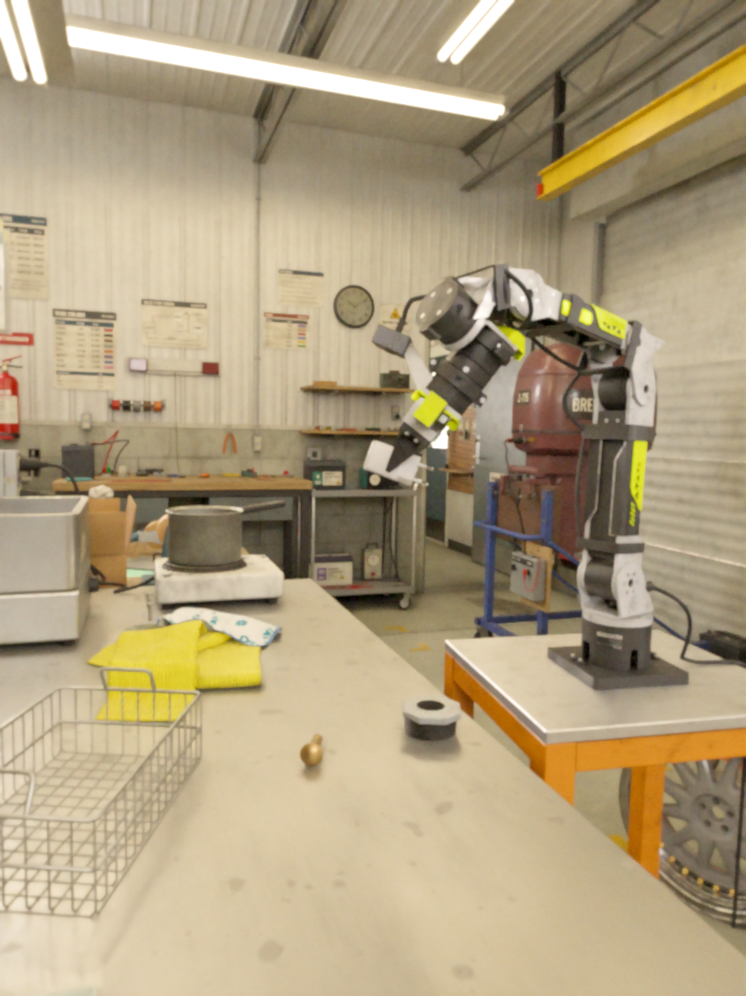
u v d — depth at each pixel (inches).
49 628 41.67
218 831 23.33
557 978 17.34
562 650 41.82
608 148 145.56
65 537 41.52
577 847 22.85
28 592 41.32
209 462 193.02
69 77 101.63
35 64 95.32
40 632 41.53
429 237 207.20
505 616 160.79
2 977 17.01
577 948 18.36
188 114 183.88
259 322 194.17
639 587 38.84
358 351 203.51
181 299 187.05
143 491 166.01
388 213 202.83
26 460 55.75
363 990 16.85
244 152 189.05
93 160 177.88
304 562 179.60
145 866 21.40
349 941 18.45
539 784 26.89
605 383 38.55
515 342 32.43
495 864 21.86
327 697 35.16
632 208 186.74
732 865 73.34
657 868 48.77
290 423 199.28
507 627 179.48
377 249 202.74
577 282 212.43
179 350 188.28
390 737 30.73
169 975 17.18
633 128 138.27
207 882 20.71
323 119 189.26
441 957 17.95
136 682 34.30
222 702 34.25
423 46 125.51
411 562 214.26
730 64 115.79
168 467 189.76
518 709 34.67
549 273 220.57
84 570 46.09
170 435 189.36
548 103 166.41
